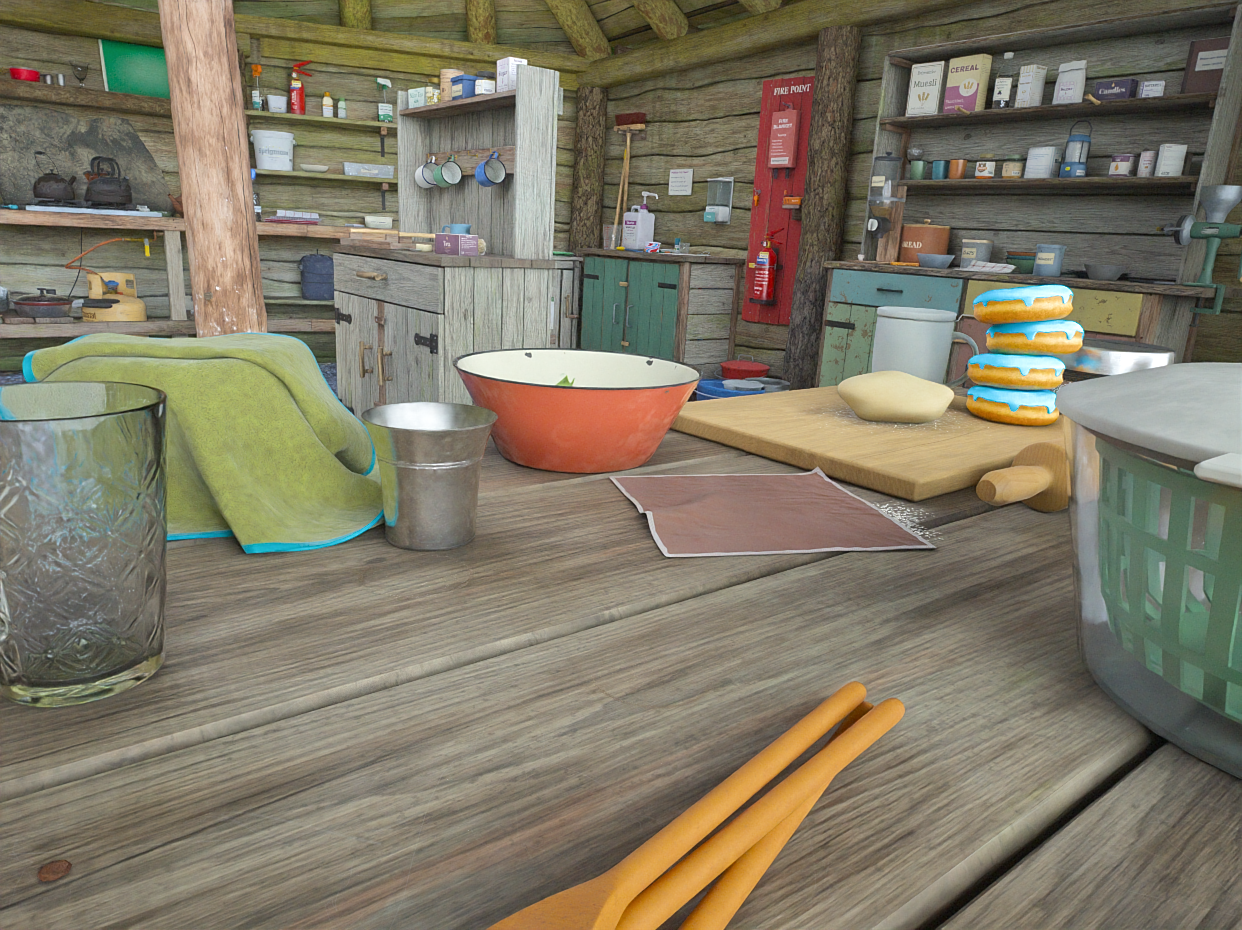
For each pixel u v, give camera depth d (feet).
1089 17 10.944
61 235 15.742
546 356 2.749
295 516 1.748
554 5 16.510
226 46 9.945
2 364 15.662
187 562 1.583
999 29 11.867
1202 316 10.368
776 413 2.938
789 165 14.778
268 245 17.734
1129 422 1.097
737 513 2.043
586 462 2.273
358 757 1.040
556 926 0.690
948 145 12.560
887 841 0.943
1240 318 10.073
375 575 1.573
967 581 1.707
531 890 0.846
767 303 15.329
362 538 1.751
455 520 1.703
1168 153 9.817
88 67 15.402
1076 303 10.033
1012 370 2.905
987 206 12.208
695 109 16.679
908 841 0.945
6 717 1.079
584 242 19.040
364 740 1.074
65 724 1.071
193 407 1.671
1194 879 0.913
